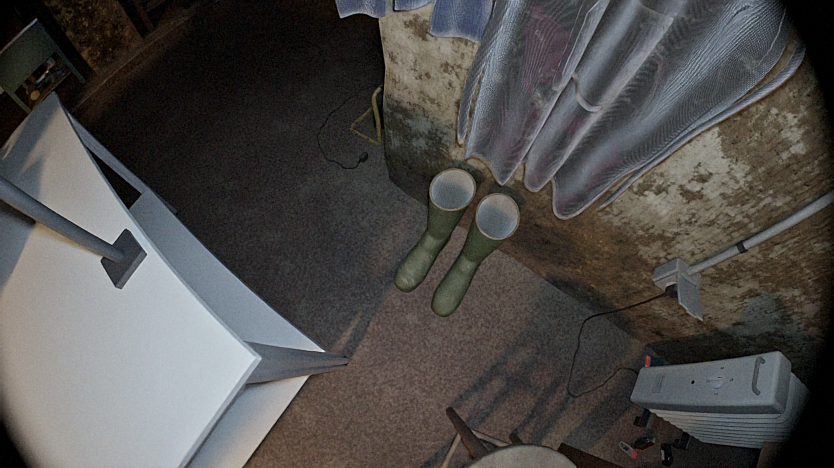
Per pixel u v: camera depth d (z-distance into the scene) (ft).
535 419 2.762
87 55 4.667
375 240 3.676
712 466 2.182
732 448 2.230
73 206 1.096
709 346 2.239
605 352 3.049
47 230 1.031
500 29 1.049
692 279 1.780
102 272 0.953
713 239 1.538
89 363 0.785
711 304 1.901
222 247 3.600
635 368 2.935
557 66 1.224
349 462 2.582
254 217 3.797
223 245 3.613
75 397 0.715
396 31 2.013
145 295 0.925
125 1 6.476
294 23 6.031
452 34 1.662
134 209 2.990
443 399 2.891
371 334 3.191
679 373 2.077
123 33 5.195
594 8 0.920
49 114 1.486
